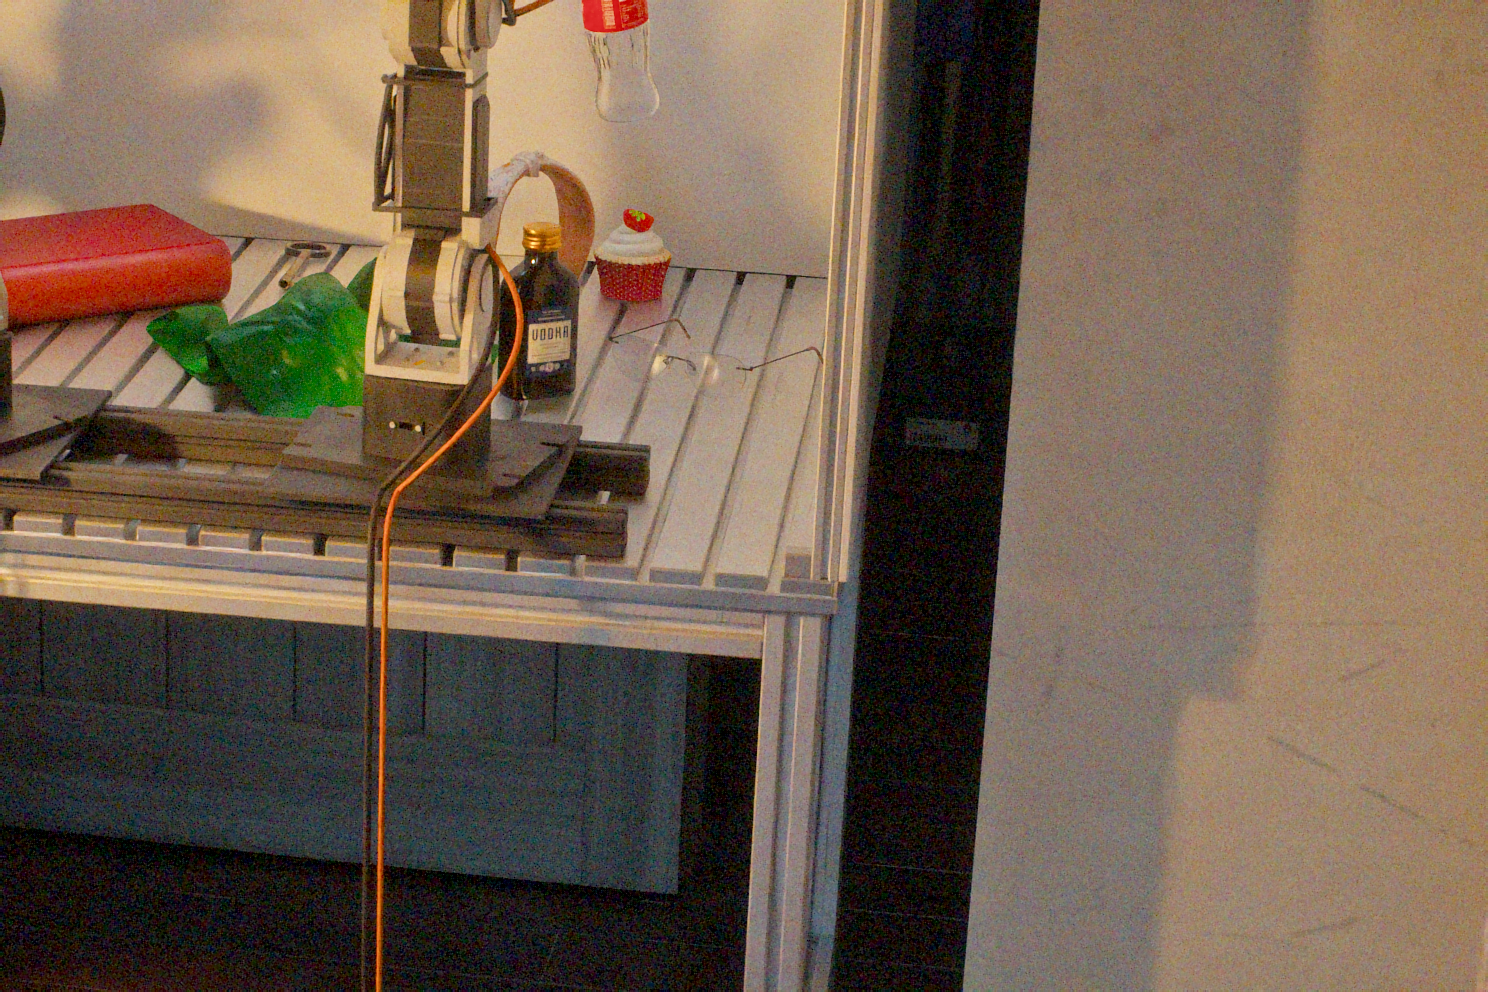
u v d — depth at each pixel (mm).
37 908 3861
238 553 2517
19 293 2951
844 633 3308
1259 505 2560
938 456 5566
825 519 2475
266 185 3274
